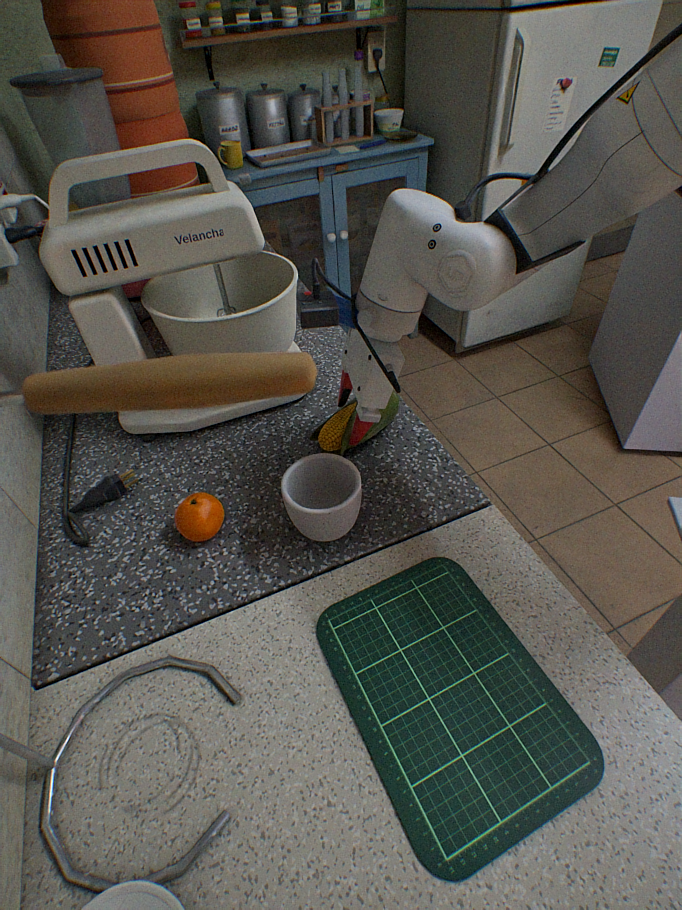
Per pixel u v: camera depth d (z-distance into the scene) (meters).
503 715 0.422
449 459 0.650
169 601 0.527
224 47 1.732
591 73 1.597
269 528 0.588
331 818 0.381
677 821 0.365
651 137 0.329
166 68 1.099
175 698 0.454
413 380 2.199
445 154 1.869
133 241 0.566
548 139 1.688
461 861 0.355
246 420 0.738
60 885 0.363
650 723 0.412
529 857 0.356
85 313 0.601
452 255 0.428
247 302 0.802
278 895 0.351
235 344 0.636
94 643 0.498
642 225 1.708
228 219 0.586
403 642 0.474
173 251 0.588
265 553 0.563
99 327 0.618
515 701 0.429
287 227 1.954
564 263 2.091
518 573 0.522
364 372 0.559
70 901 0.356
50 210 0.545
